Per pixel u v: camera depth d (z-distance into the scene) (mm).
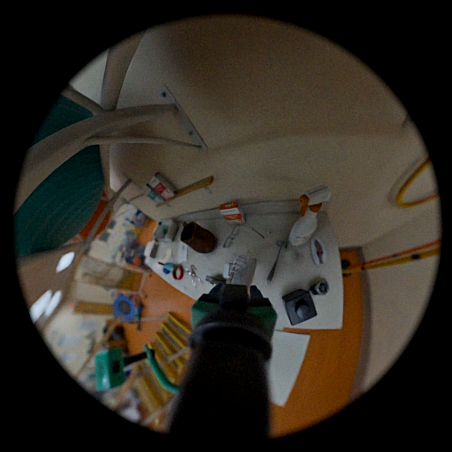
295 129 135
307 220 205
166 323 1002
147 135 183
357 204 210
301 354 124
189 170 342
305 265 277
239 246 451
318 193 128
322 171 199
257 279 341
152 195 467
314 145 147
